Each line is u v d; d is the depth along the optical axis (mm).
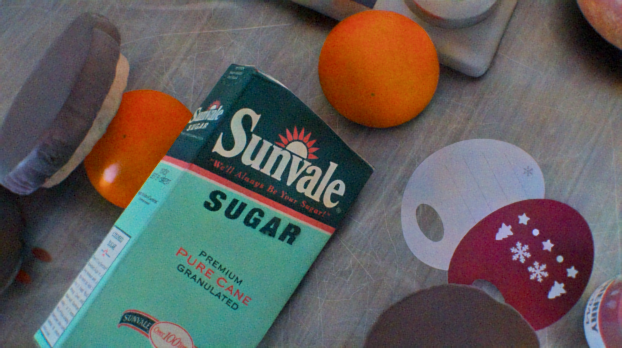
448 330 429
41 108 424
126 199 440
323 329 461
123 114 438
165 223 394
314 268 469
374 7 473
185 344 404
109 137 436
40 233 475
